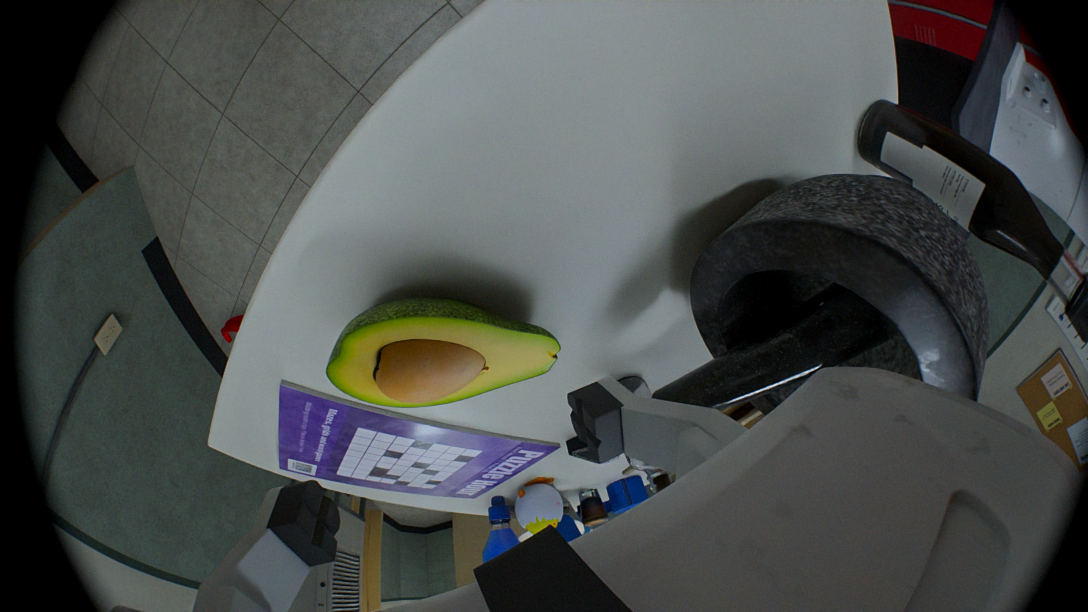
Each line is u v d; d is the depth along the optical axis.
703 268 0.144
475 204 0.125
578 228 0.144
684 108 0.111
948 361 0.052
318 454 0.240
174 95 0.317
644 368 0.249
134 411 0.408
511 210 0.131
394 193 0.113
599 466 0.419
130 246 0.406
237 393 0.168
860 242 0.067
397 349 0.121
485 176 0.117
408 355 0.122
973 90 0.078
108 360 0.320
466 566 2.230
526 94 0.098
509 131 0.107
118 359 0.365
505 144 0.110
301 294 0.132
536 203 0.131
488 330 0.136
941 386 0.057
